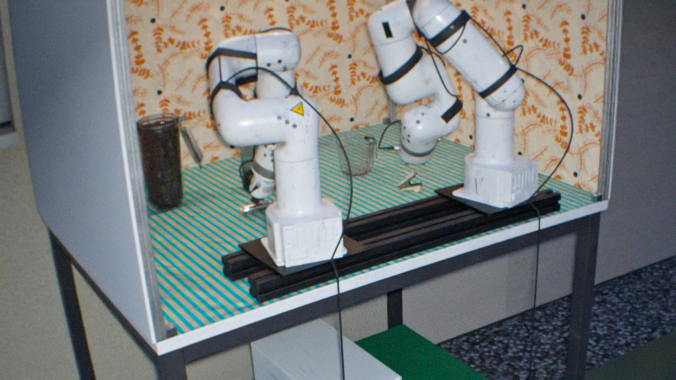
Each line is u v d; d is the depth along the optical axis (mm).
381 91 2357
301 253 1442
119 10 1046
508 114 1631
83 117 1285
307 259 1457
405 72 1556
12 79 1806
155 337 1321
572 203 1834
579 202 1840
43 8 1340
